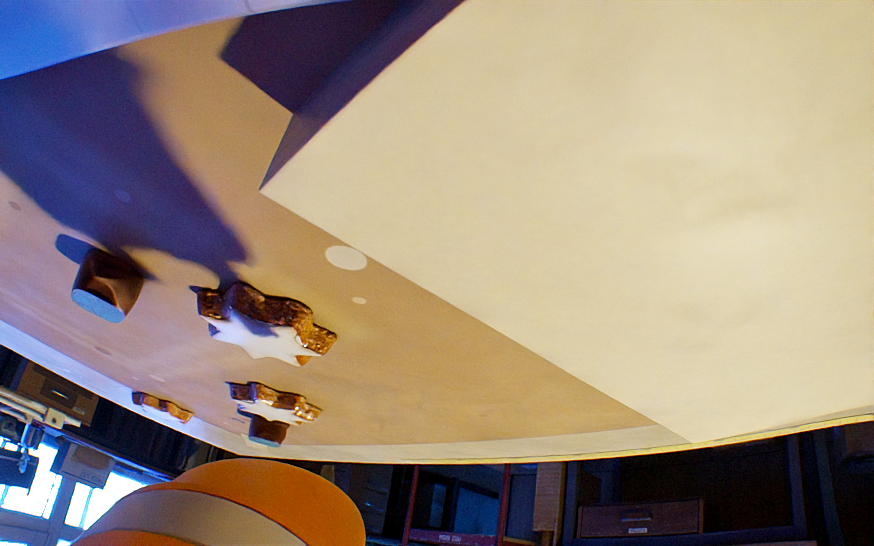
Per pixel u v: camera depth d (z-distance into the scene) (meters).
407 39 0.067
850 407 0.150
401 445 0.372
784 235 0.081
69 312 0.252
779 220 0.079
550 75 0.064
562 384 0.219
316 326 0.200
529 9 0.057
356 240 0.105
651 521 1.582
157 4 0.071
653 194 0.080
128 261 0.182
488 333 0.185
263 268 0.169
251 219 0.145
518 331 0.129
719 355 0.126
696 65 0.058
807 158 0.065
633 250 0.094
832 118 0.058
